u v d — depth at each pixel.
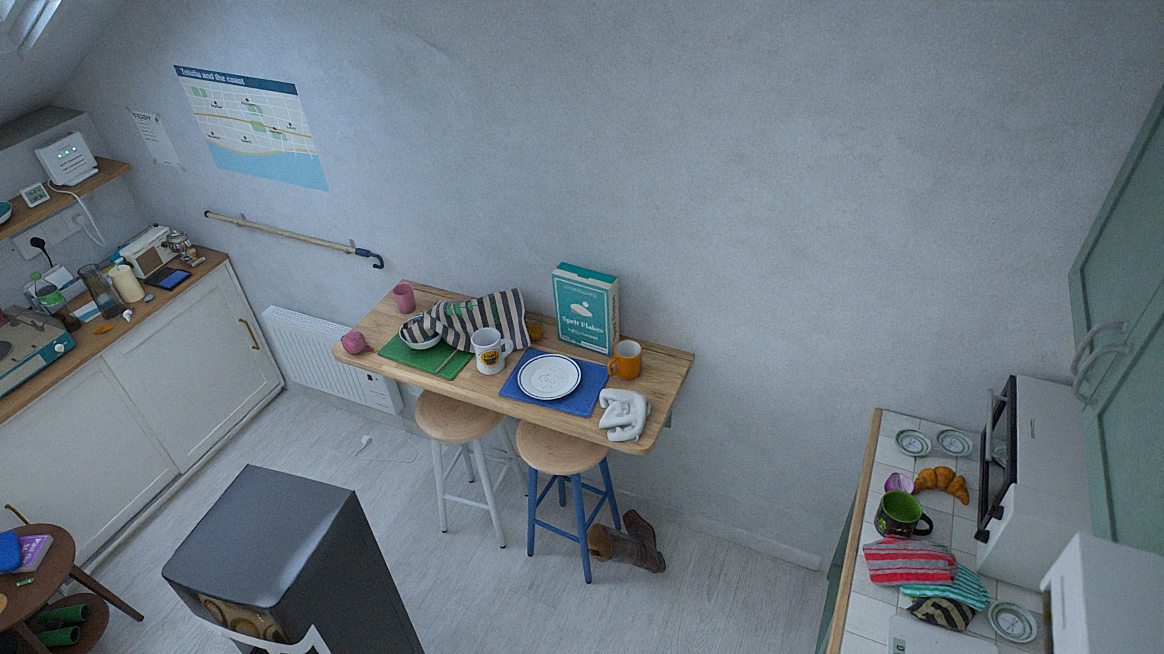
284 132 2.333
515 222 2.165
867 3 1.410
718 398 2.283
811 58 1.518
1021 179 1.498
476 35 1.816
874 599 1.598
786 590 2.576
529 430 2.348
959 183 1.555
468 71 1.894
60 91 2.701
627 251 2.057
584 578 2.645
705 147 1.750
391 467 3.077
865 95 1.521
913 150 1.551
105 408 2.625
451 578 2.668
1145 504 0.962
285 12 2.022
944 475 1.779
